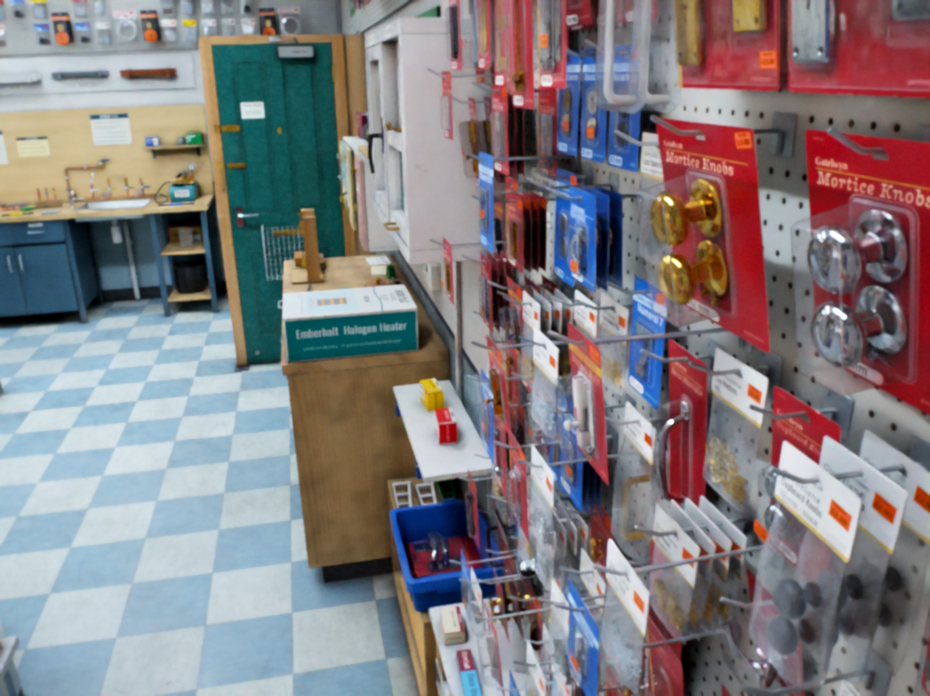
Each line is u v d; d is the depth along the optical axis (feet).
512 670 5.448
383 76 5.836
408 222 5.132
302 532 10.027
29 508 10.596
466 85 4.910
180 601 8.682
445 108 4.556
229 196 14.649
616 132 2.658
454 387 8.187
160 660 7.771
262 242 15.099
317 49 14.110
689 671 3.090
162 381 15.118
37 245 19.594
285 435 12.771
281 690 7.389
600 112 3.214
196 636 8.123
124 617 8.409
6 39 17.899
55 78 18.477
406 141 4.944
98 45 18.435
